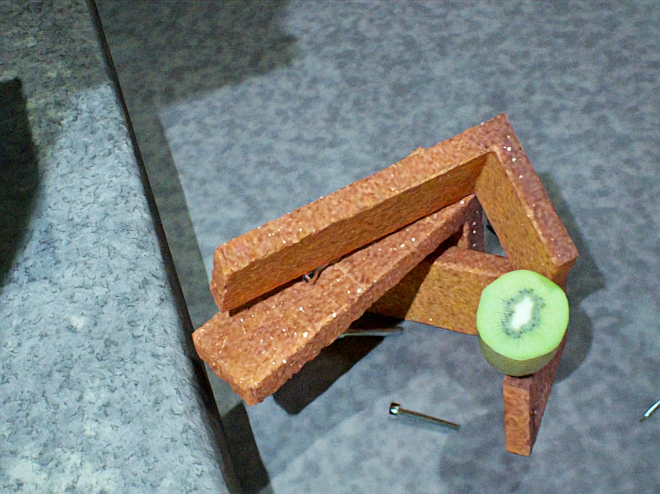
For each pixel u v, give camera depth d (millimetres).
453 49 1119
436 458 863
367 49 1134
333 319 830
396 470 861
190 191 1053
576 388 882
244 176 1055
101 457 791
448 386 898
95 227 916
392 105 1085
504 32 1124
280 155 1065
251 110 1104
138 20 1202
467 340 921
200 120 1105
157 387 820
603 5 1128
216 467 786
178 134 1098
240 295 813
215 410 846
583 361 896
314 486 862
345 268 852
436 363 912
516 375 801
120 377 828
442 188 837
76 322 863
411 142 1054
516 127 1049
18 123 997
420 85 1096
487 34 1125
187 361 843
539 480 842
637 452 845
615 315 917
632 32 1101
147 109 1123
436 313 920
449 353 916
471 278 886
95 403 818
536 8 1138
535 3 1142
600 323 914
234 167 1064
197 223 1029
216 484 773
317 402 904
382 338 932
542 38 1112
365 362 921
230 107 1110
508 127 829
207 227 1025
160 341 845
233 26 1178
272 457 881
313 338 824
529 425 836
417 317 931
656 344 896
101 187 940
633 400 870
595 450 850
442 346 920
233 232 1018
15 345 857
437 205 859
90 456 793
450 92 1085
